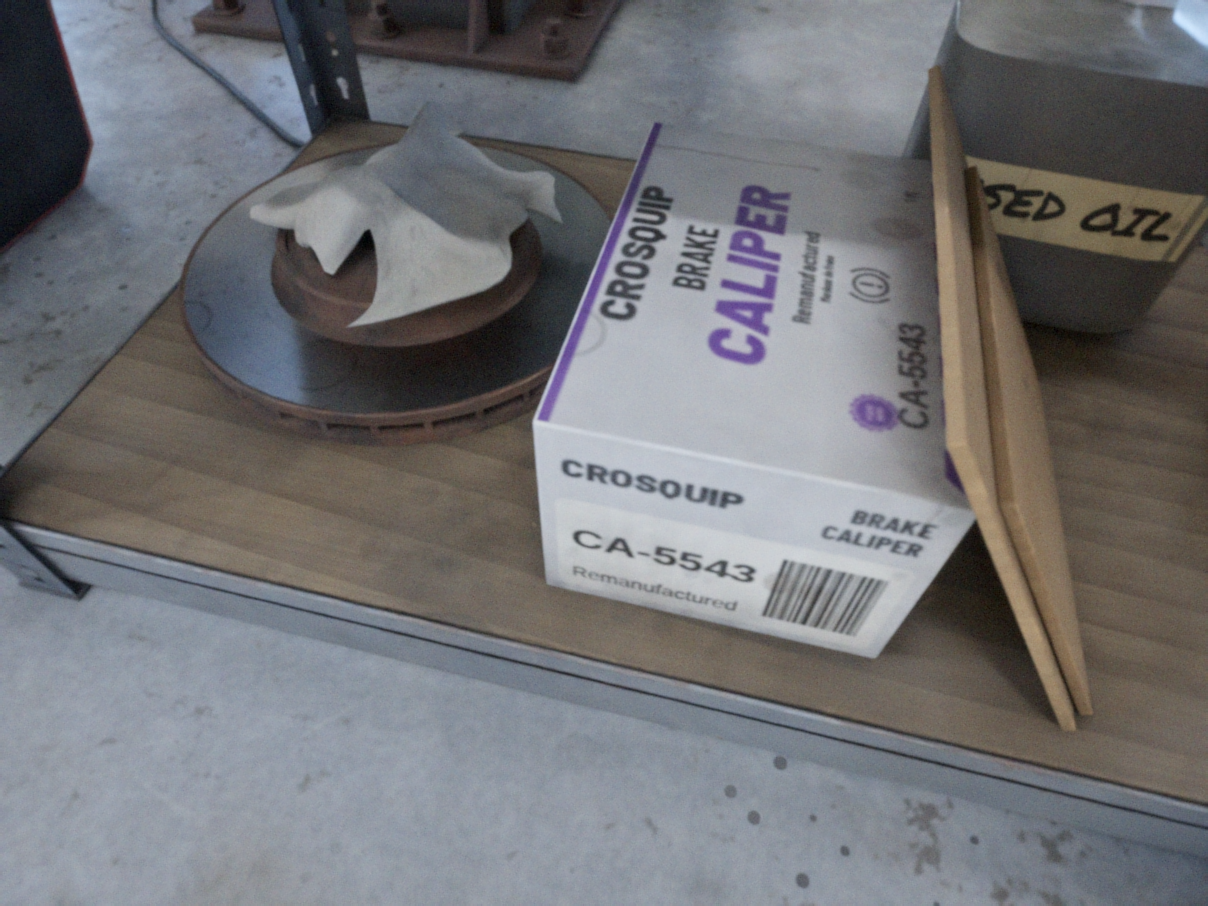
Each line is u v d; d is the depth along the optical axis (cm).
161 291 65.0
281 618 42.4
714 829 39.5
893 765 37.8
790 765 41.6
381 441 45.1
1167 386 50.0
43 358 59.8
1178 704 36.6
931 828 39.8
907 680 37.1
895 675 37.2
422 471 44.4
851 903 37.6
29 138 65.7
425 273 45.6
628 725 42.8
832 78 91.8
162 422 46.3
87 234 69.7
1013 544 27.8
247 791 40.2
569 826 39.5
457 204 48.3
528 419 47.0
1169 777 34.5
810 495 29.1
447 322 47.8
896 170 41.6
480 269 46.0
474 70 91.2
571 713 43.2
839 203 39.5
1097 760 34.9
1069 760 34.8
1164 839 36.9
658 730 42.7
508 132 82.4
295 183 57.8
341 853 38.5
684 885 37.9
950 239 29.6
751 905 37.4
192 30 96.3
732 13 102.9
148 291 65.0
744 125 84.4
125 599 47.0
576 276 51.6
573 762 41.5
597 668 37.3
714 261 36.3
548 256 52.9
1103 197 45.0
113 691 43.4
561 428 29.7
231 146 79.6
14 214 67.1
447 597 39.3
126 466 44.2
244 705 43.1
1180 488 44.7
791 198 39.7
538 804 40.1
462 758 41.5
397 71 90.6
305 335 47.4
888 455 29.1
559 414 30.0
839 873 38.4
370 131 67.8
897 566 31.3
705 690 36.5
